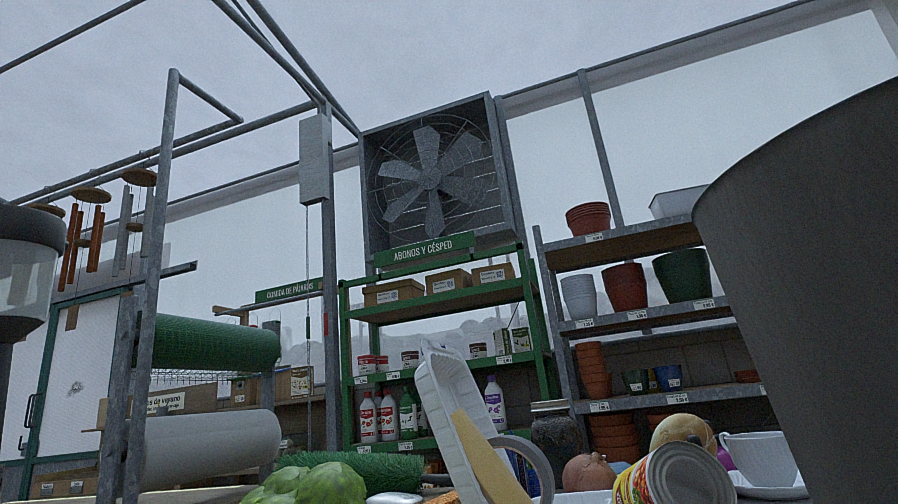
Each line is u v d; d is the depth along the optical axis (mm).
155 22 2539
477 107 3062
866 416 250
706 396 1736
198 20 2540
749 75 2582
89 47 2659
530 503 421
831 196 259
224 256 3607
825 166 260
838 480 271
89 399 3497
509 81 3019
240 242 3589
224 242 3648
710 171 2515
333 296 2544
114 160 3517
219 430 1014
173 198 3974
